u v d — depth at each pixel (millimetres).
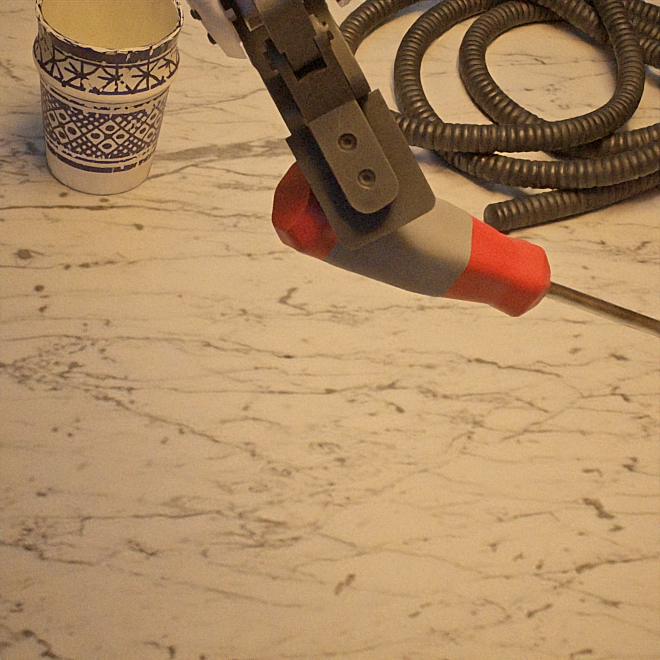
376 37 1058
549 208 940
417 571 758
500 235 550
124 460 777
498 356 867
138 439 788
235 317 857
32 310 837
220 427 802
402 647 727
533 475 812
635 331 898
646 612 762
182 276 873
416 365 853
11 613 708
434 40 1066
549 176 940
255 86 1001
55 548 735
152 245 886
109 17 899
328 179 503
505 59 1064
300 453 798
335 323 866
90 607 716
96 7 894
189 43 1021
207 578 737
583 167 938
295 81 482
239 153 953
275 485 781
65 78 849
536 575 768
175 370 824
